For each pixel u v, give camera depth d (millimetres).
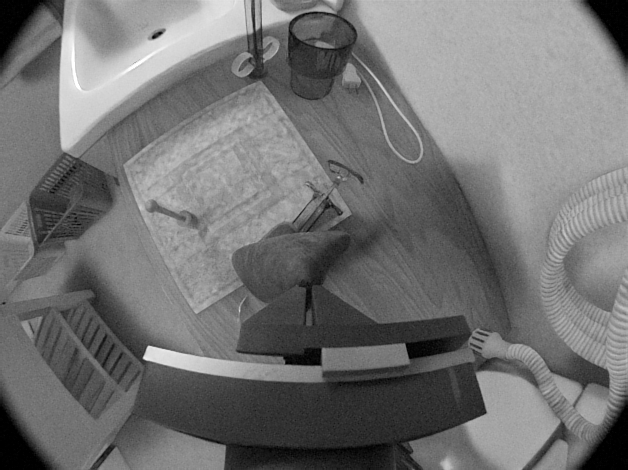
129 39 396
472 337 320
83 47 269
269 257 205
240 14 281
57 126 614
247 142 303
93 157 293
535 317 286
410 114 346
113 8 348
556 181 180
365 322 71
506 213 285
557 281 171
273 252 205
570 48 86
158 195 281
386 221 323
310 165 311
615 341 69
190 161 290
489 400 256
